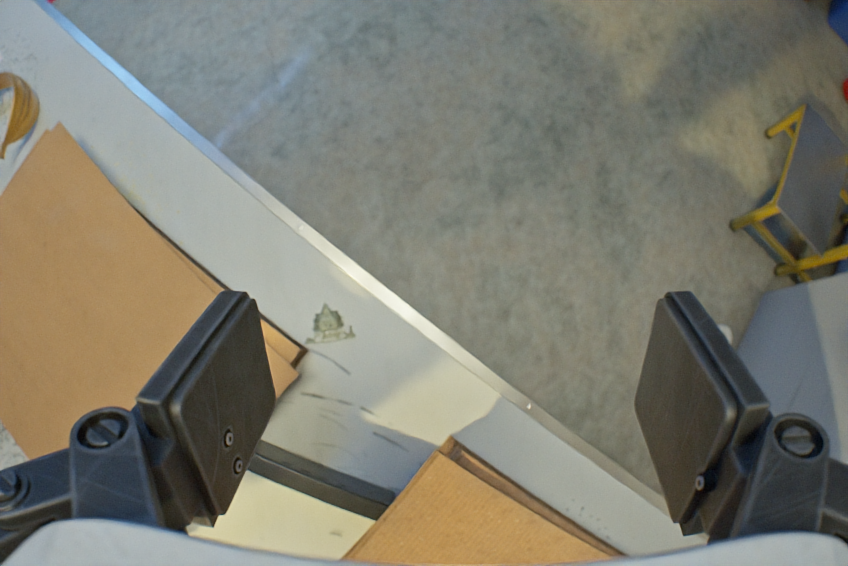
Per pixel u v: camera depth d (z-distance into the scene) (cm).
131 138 55.3
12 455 46.0
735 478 5.7
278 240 52.9
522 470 47.8
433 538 37.9
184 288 45.2
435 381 49.9
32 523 5.5
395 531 38.1
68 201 46.9
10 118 50.1
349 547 45.6
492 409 49.3
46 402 42.1
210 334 8.8
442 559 37.4
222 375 8.8
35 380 42.5
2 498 5.4
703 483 6.4
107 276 45.3
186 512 7.3
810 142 118.6
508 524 38.2
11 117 50.2
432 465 39.5
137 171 54.4
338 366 50.1
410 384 49.8
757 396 6.0
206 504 8.0
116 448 6.3
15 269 45.1
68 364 43.1
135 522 5.1
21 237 45.9
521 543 37.8
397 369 50.1
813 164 116.9
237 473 9.0
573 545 37.6
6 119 56.0
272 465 41.9
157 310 44.7
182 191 53.9
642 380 10.0
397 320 51.2
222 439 8.6
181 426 7.3
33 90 57.0
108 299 44.8
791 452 5.1
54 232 46.2
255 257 52.4
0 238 45.8
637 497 46.8
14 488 5.6
